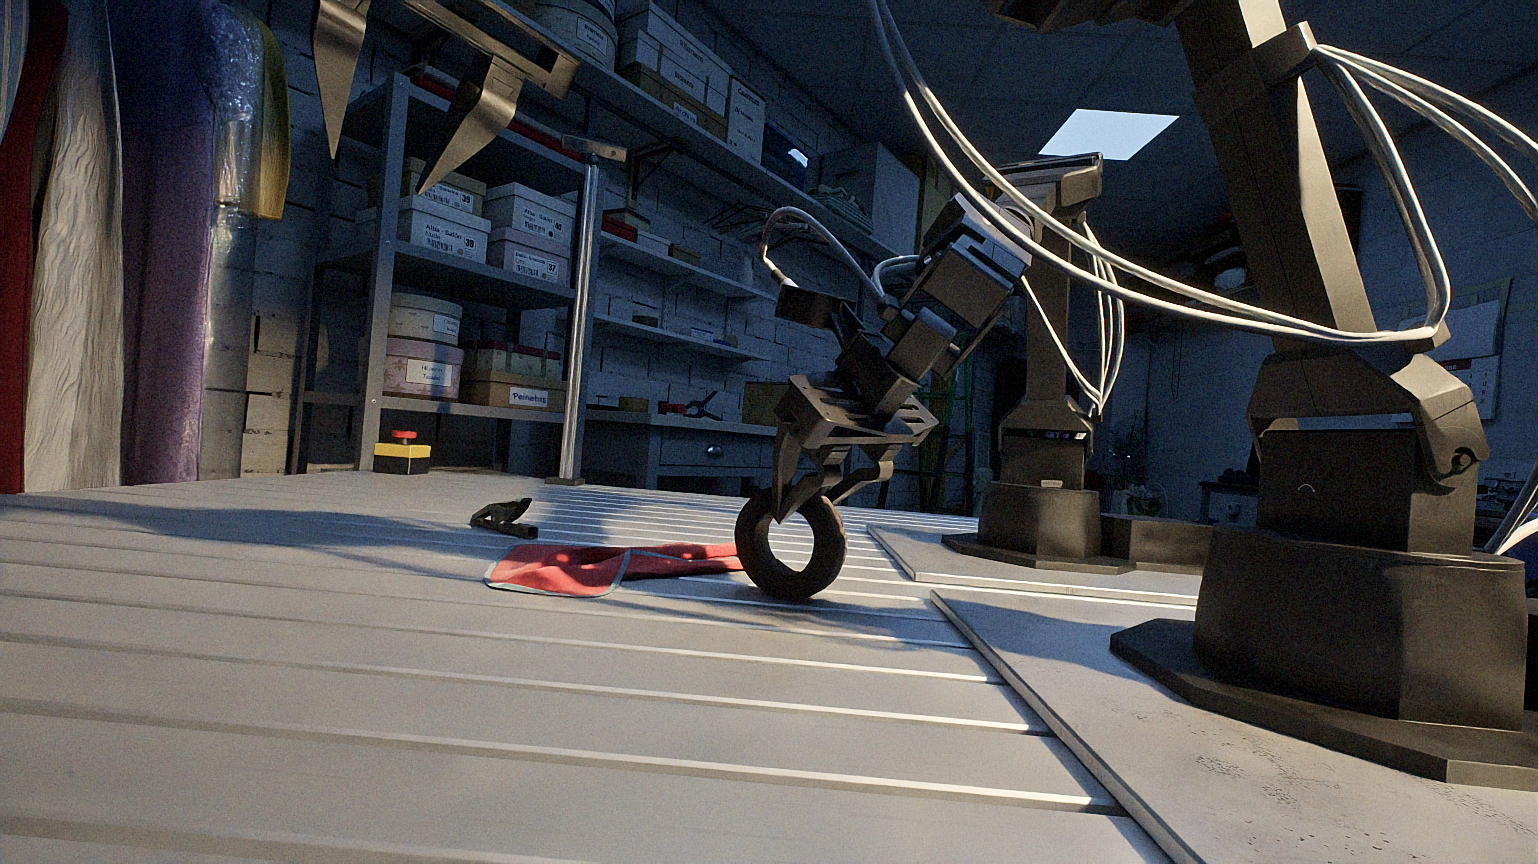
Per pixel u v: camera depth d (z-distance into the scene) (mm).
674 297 2967
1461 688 287
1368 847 200
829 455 428
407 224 1632
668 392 2985
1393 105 3334
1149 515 5310
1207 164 4131
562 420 1963
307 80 1808
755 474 2548
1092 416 739
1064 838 207
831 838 197
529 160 1897
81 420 934
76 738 217
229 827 179
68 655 283
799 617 444
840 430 431
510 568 511
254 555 490
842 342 457
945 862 190
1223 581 356
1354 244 3816
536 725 254
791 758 245
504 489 1091
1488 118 296
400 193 1667
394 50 1977
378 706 259
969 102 3640
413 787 205
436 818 191
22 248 848
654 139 2580
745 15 3052
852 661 362
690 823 199
